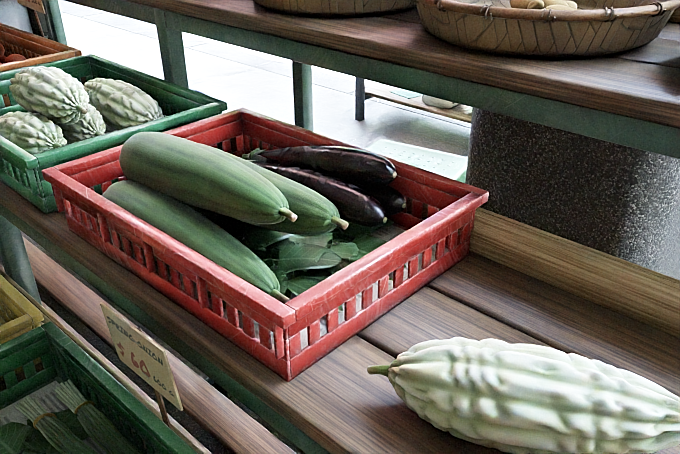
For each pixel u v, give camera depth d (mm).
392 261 590
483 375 438
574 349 567
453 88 682
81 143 791
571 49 632
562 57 649
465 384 441
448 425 456
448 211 627
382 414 501
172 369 1364
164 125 862
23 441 701
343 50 767
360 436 482
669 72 605
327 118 3119
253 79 3699
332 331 556
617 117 573
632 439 414
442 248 652
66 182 693
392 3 831
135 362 630
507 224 672
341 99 3369
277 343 507
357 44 748
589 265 612
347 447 475
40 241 817
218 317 577
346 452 475
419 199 718
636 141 569
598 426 411
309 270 667
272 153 803
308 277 636
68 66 1133
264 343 536
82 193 670
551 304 624
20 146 850
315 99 3373
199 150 629
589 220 1014
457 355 455
